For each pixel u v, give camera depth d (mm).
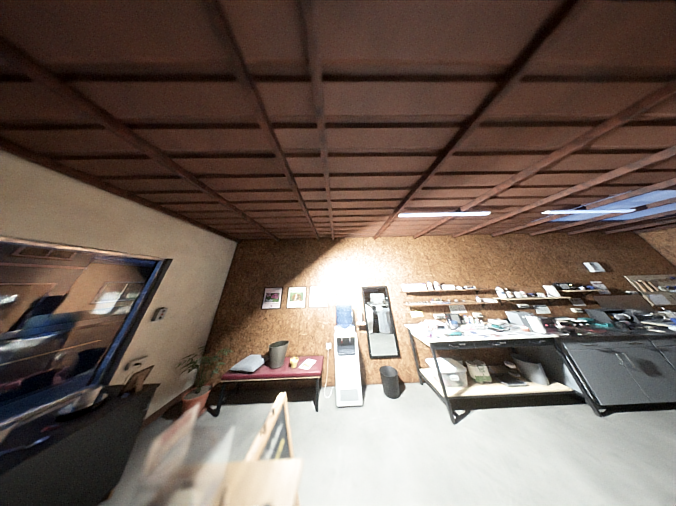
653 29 513
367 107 720
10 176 852
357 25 488
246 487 484
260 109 668
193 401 1488
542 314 2266
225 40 475
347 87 644
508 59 574
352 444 1192
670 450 1090
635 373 1516
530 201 1678
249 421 1418
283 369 1696
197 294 1955
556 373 1690
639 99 720
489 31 508
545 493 894
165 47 522
